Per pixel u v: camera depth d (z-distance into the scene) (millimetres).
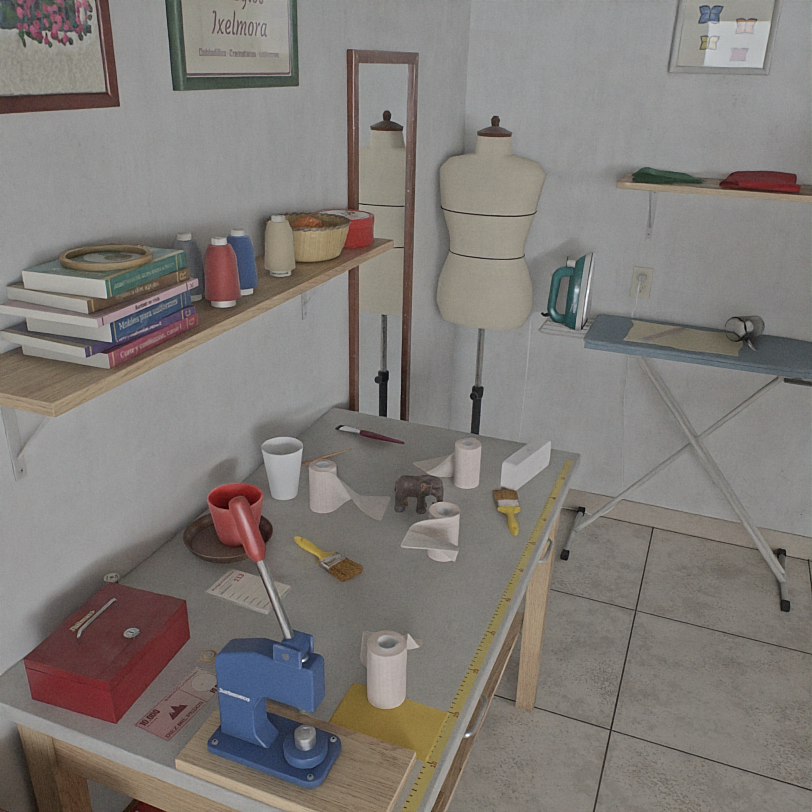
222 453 1729
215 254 1320
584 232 2862
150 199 1373
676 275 2798
